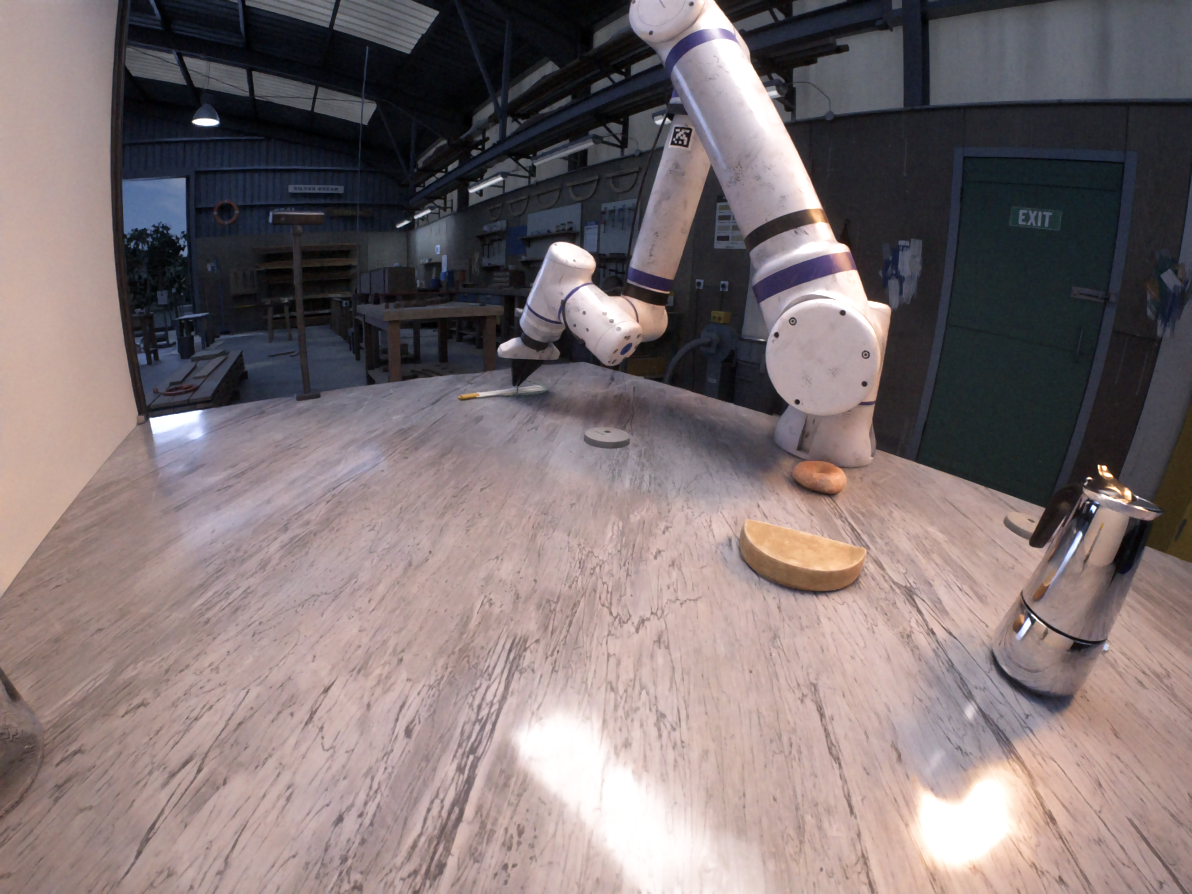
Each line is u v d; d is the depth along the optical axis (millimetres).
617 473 648
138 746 176
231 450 642
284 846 153
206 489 507
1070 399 1723
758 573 422
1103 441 1588
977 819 160
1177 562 357
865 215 2550
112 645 239
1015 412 2002
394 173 10470
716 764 227
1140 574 348
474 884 156
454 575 402
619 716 265
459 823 186
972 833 154
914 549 454
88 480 477
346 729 232
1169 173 1065
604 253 4829
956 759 202
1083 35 1239
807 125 2695
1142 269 1288
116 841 122
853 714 252
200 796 163
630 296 882
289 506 492
